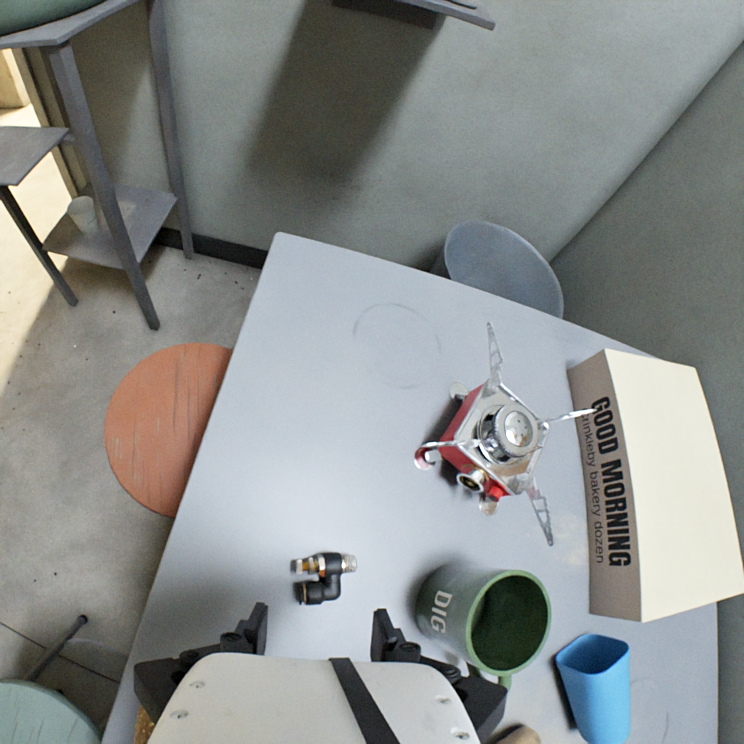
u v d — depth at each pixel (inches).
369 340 15.73
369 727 2.51
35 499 36.63
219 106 32.48
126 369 45.00
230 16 24.31
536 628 7.62
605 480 11.51
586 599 10.24
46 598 31.50
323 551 11.68
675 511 9.34
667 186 18.66
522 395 14.72
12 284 50.44
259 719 2.93
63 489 37.52
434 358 15.45
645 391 11.98
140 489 21.73
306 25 23.67
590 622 9.73
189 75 30.07
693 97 15.21
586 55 17.47
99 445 40.30
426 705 3.03
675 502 9.52
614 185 24.65
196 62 28.73
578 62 18.19
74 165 44.22
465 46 21.12
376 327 16.06
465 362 15.42
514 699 8.59
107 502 37.31
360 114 29.38
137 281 37.80
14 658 27.62
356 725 2.76
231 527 11.99
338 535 11.96
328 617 10.57
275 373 14.83
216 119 33.90
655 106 17.45
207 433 13.56
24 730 13.40
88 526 35.85
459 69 22.85
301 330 15.81
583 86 19.43
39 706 14.38
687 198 16.72
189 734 2.66
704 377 14.28
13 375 43.63
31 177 62.63
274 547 11.71
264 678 3.86
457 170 30.82
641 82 16.74
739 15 9.73
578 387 14.35
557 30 17.10
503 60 20.80
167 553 11.43
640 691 7.84
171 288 51.00
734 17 9.98
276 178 38.72
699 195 15.61
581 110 21.03
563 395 14.77
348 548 11.74
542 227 32.13
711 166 14.42
